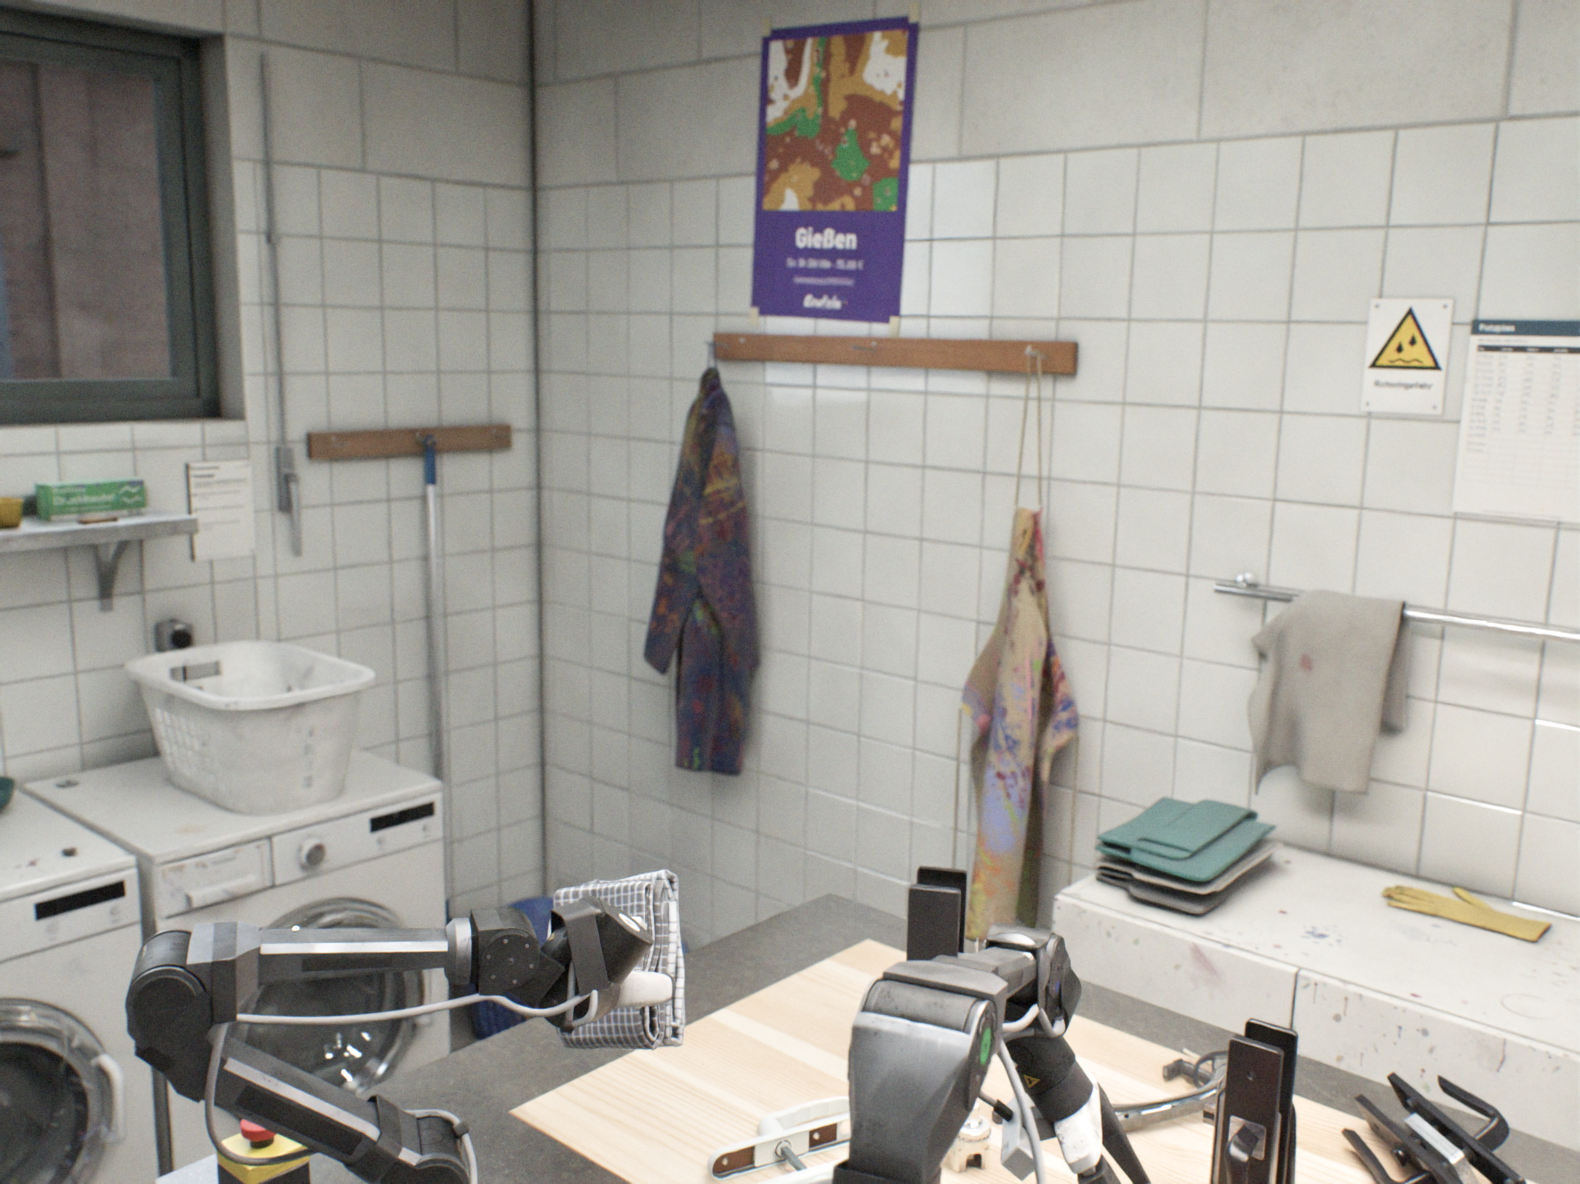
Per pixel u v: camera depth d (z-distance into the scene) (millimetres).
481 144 3531
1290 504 2476
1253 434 2502
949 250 2865
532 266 3695
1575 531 2190
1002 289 2796
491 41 3511
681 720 3308
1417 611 2282
